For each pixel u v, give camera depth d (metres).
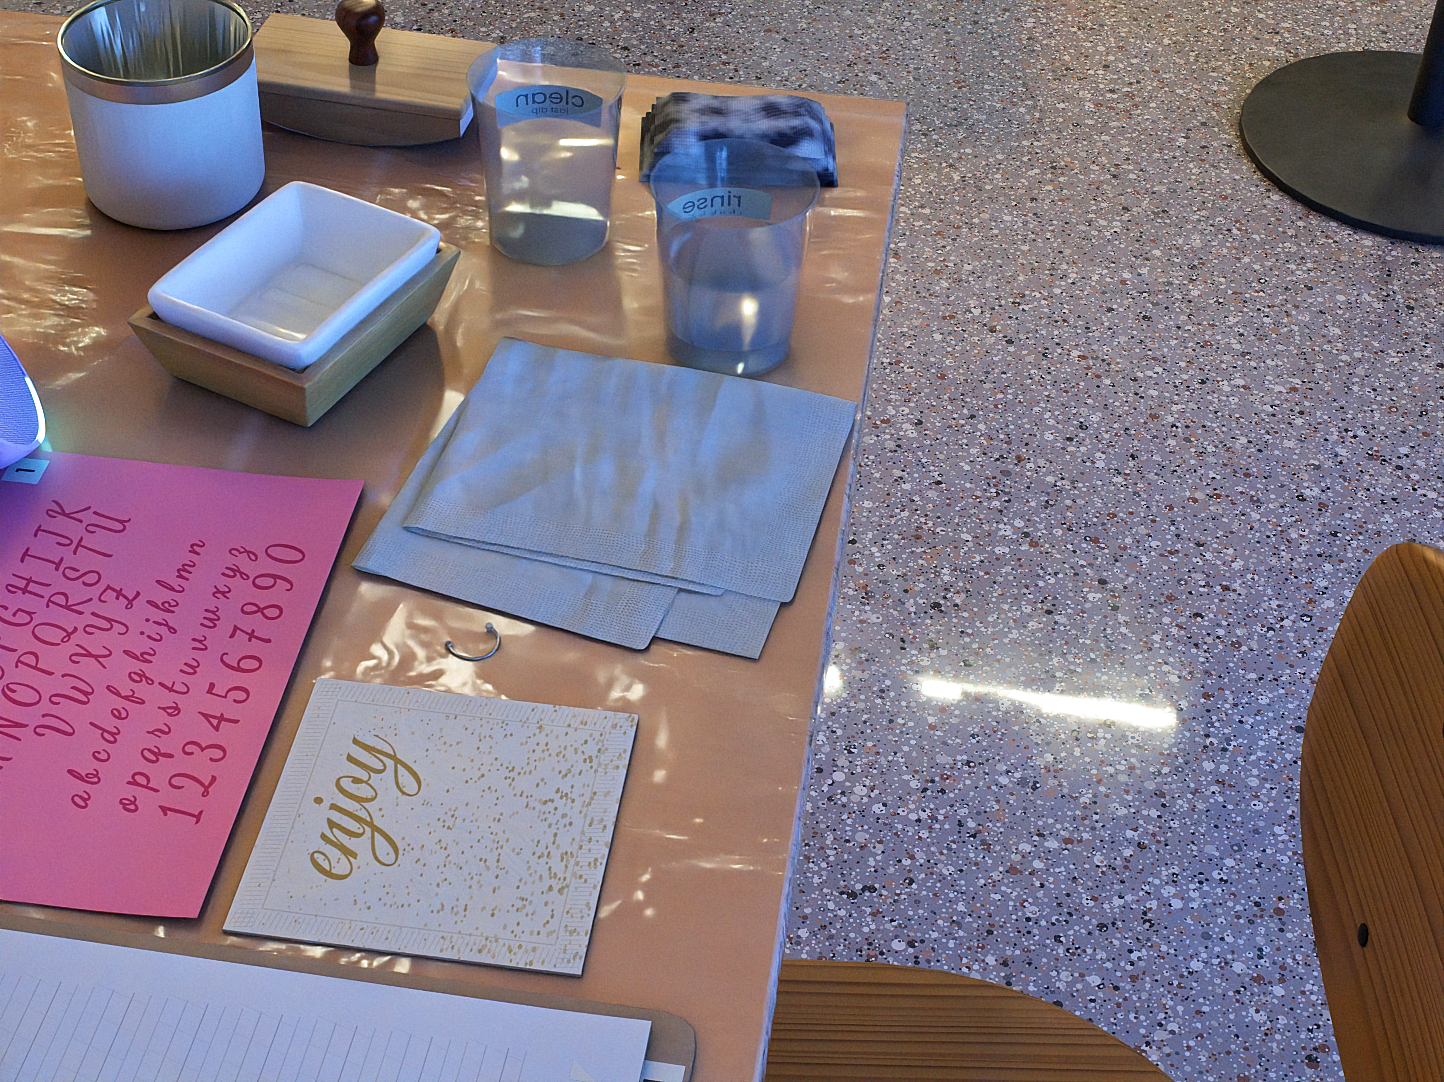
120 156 1.108
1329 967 1.036
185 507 0.982
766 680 0.918
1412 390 2.355
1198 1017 1.746
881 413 2.294
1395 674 0.986
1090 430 2.285
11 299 1.094
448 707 0.898
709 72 2.789
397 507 0.983
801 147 1.187
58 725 0.884
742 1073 0.776
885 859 1.854
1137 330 2.417
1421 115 2.669
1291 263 2.522
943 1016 1.199
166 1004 0.781
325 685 0.904
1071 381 2.345
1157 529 2.175
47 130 1.208
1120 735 1.968
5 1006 0.778
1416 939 0.953
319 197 1.084
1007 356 2.374
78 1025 0.774
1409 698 0.974
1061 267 2.500
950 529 2.164
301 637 0.921
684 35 2.855
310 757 0.875
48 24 1.292
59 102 1.229
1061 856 1.863
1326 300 2.471
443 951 0.808
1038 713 1.985
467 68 1.209
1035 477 2.227
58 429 1.021
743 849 0.851
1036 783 1.922
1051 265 2.502
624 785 0.873
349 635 0.929
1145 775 1.934
